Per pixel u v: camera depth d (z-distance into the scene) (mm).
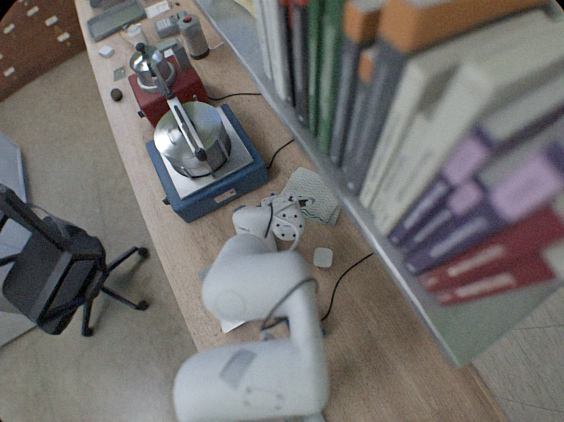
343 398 789
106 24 1474
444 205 227
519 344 518
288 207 621
